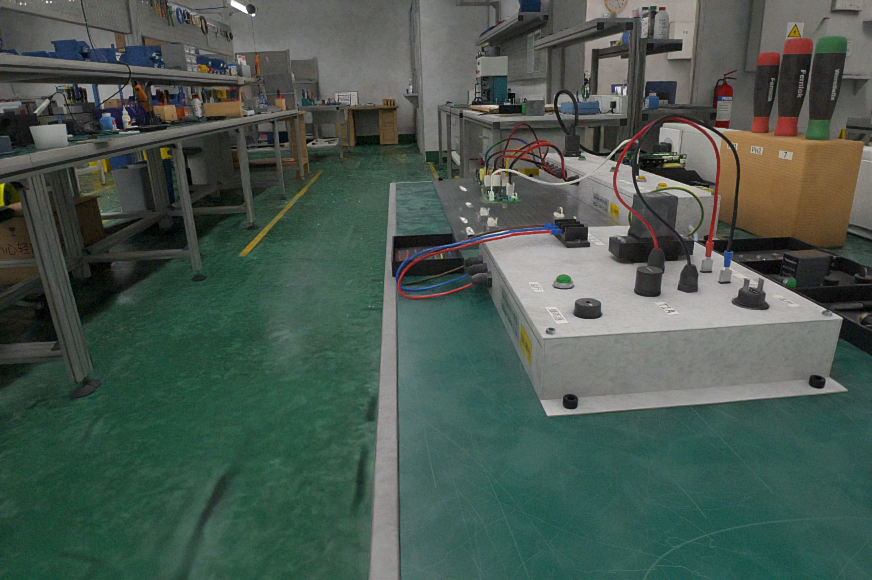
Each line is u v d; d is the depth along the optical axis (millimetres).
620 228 521
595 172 802
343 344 2137
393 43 10368
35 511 1278
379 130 10887
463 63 7226
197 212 4005
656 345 304
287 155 9211
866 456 251
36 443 1546
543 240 487
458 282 509
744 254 559
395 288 499
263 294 2707
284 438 1555
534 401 311
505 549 210
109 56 3411
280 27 10125
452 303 459
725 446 265
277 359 2030
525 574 198
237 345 2154
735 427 279
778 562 197
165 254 2895
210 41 5057
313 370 1941
